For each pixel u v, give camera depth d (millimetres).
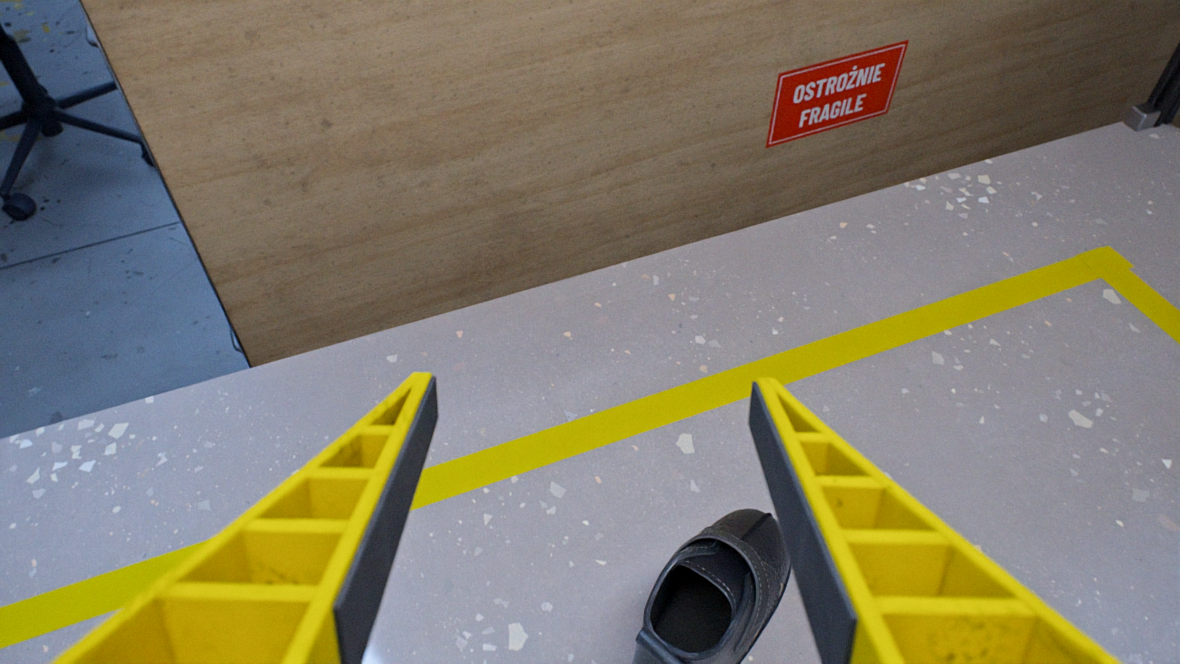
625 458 533
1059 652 110
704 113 835
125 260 1856
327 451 152
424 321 618
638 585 475
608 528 500
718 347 596
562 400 566
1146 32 1035
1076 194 704
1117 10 984
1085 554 483
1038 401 558
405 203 764
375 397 571
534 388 573
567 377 580
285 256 751
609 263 930
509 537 497
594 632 457
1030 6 919
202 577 122
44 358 1663
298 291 783
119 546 498
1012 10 912
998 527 496
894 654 105
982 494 511
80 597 476
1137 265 645
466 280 860
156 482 528
